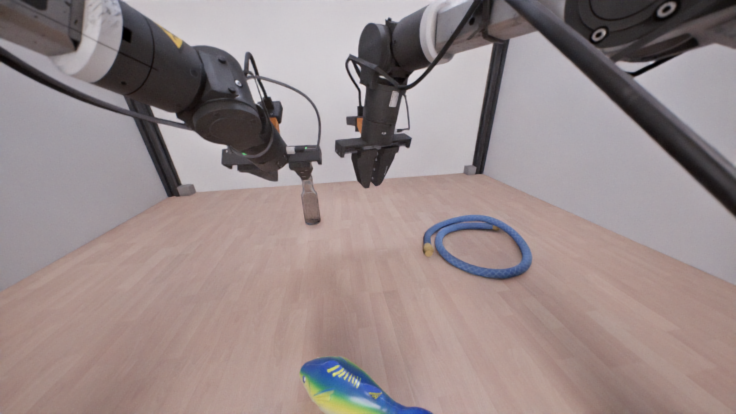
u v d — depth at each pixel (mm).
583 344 309
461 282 419
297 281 431
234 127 222
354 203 765
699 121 422
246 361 298
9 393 272
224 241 565
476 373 279
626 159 530
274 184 940
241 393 265
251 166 359
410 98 890
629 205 532
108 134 652
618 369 280
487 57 876
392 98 334
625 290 394
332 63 799
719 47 395
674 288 397
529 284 411
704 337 316
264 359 300
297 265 474
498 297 385
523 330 329
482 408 247
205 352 310
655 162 484
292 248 531
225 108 198
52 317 370
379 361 294
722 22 108
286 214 698
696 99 424
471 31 205
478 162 1013
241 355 305
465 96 923
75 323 358
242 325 347
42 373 292
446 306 371
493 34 200
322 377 229
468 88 912
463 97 923
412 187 898
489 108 920
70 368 296
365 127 370
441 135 973
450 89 902
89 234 579
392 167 996
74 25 126
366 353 304
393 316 355
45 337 338
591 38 131
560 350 302
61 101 547
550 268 449
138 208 725
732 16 103
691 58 425
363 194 839
